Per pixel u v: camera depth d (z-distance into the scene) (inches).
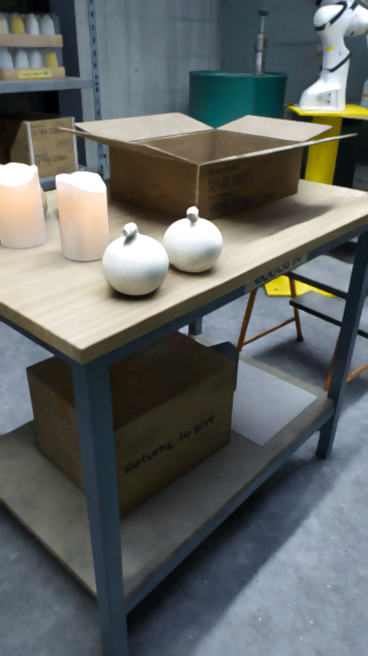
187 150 48.05
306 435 51.94
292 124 48.23
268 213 40.53
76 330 23.69
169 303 26.30
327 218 39.63
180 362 44.49
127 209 40.85
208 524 41.87
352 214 40.67
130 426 37.67
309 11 116.57
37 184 32.00
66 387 40.99
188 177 36.55
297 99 126.06
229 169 37.93
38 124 86.63
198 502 42.94
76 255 30.93
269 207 42.02
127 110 120.64
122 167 41.27
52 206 41.23
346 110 86.92
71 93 101.63
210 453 47.49
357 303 49.34
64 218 30.10
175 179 37.53
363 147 119.37
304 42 101.52
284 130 46.99
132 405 39.13
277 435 50.45
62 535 39.85
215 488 44.32
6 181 33.04
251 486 45.61
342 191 47.01
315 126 46.97
